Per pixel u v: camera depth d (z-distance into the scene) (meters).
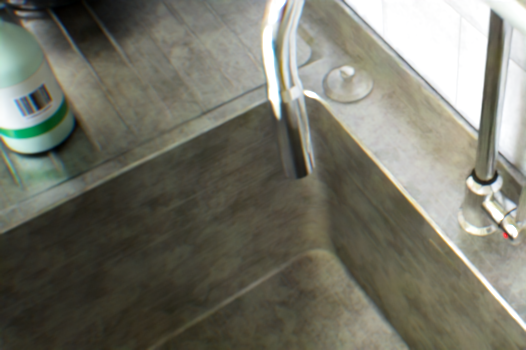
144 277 1.051
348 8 1.048
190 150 0.972
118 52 1.056
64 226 0.909
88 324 1.031
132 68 1.035
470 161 0.947
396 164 0.952
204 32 1.093
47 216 0.884
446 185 0.936
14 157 0.929
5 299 0.913
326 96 1.019
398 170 0.946
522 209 0.803
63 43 1.061
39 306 0.955
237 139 1.016
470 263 0.867
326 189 1.154
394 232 1.009
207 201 1.047
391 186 0.948
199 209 1.045
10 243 0.871
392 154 0.962
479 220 0.876
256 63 1.057
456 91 0.913
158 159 0.945
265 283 1.228
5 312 0.924
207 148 0.990
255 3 1.141
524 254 0.878
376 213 1.032
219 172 1.030
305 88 1.026
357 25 1.033
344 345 1.168
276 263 1.237
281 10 0.491
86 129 0.961
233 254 1.151
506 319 0.848
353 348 1.166
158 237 1.024
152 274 1.058
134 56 1.053
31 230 0.880
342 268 1.255
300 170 0.600
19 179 0.906
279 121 0.557
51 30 1.076
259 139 1.044
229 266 1.161
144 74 1.032
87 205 0.913
